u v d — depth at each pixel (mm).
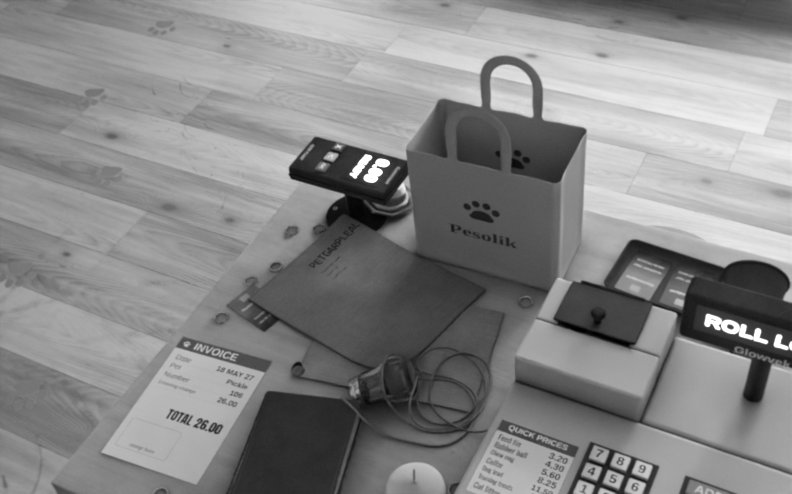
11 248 2761
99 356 2450
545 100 3008
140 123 3120
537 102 1375
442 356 1376
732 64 3048
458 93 3075
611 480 1062
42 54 3461
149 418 1351
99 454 1319
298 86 3181
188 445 1315
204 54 3364
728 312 1035
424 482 1135
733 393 1133
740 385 1140
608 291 1199
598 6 3346
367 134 2973
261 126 3050
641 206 2644
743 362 1162
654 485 1060
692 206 2626
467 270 1493
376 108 3060
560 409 1140
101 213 2831
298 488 1219
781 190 2638
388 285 1476
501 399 1320
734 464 1069
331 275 1504
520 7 3387
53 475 2214
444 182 1385
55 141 3095
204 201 2826
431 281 1476
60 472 1304
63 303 2591
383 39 3327
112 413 1365
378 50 3283
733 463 1070
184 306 2542
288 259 1545
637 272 1451
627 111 2934
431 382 1338
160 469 1292
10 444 2285
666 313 1173
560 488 1068
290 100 3131
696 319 1063
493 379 1345
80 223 2809
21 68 3410
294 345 1421
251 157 2947
